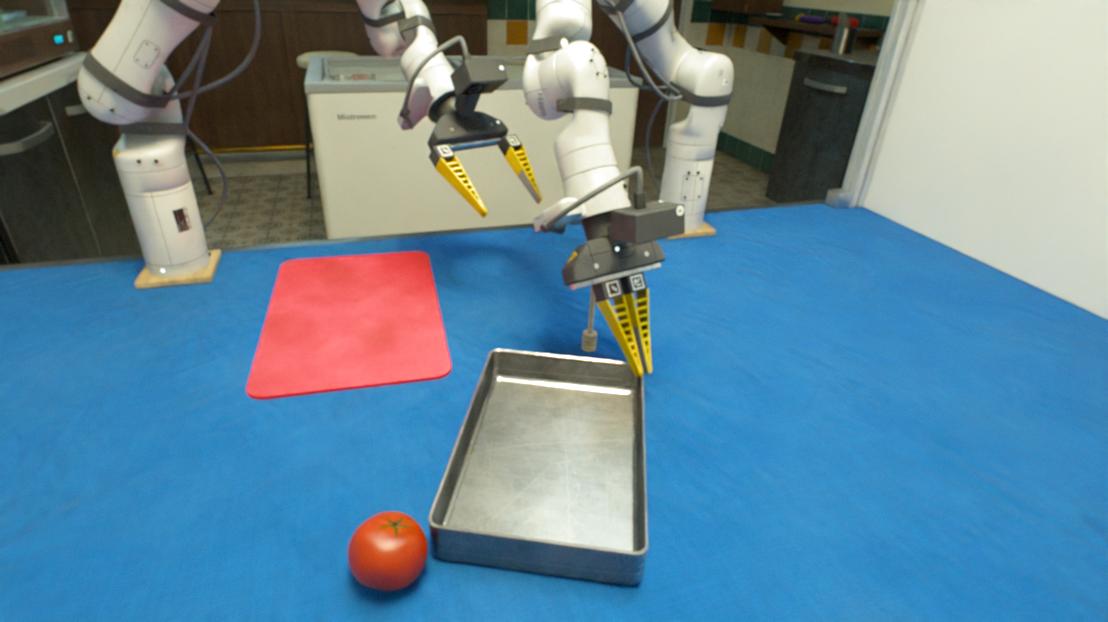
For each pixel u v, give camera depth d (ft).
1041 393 2.589
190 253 3.173
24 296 3.021
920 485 2.090
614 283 2.346
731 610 1.653
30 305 2.946
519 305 3.112
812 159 9.567
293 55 11.644
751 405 2.449
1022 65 3.451
